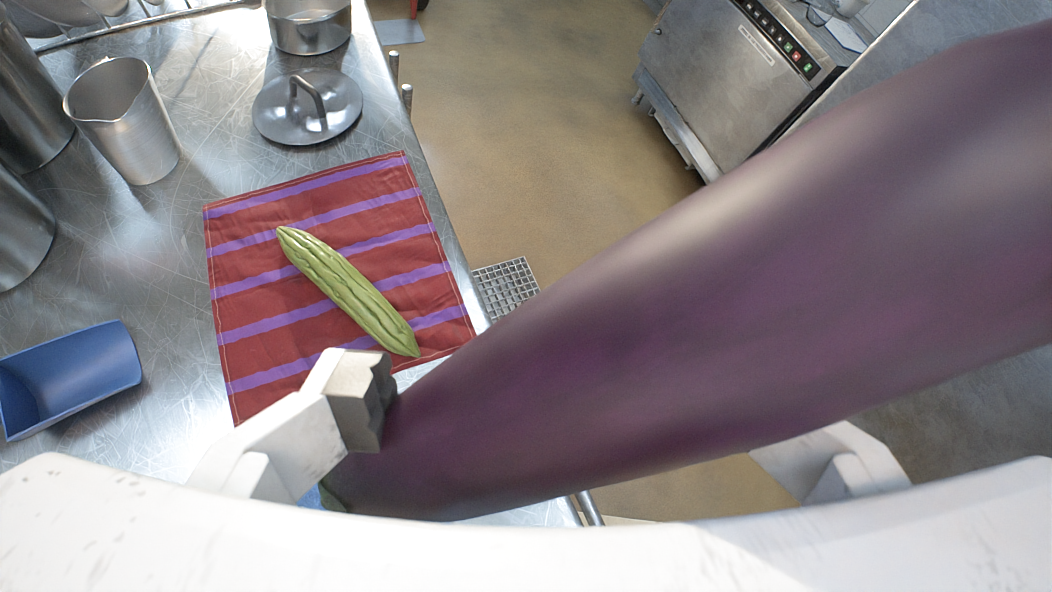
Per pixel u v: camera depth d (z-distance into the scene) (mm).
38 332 287
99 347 297
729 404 52
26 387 257
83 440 270
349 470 96
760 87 1350
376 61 541
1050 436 745
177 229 373
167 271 354
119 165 340
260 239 396
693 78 1599
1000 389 864
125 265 342
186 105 433
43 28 372
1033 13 589
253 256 387
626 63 2235
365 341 387
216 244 380
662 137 2030
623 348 57
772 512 51
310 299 388
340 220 429
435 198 473
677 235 57
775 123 1348
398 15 1928
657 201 1828
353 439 87
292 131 449
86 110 310
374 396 86
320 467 82
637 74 1926
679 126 1810
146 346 321
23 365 251
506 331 76
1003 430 864
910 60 886
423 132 1645
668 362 54
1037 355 764
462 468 76
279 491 65
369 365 89
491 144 1709
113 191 365
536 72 1985
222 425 319
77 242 332
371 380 85
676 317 53
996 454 886
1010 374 835
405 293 417
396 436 86
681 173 1955
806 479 75
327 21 479
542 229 1600
